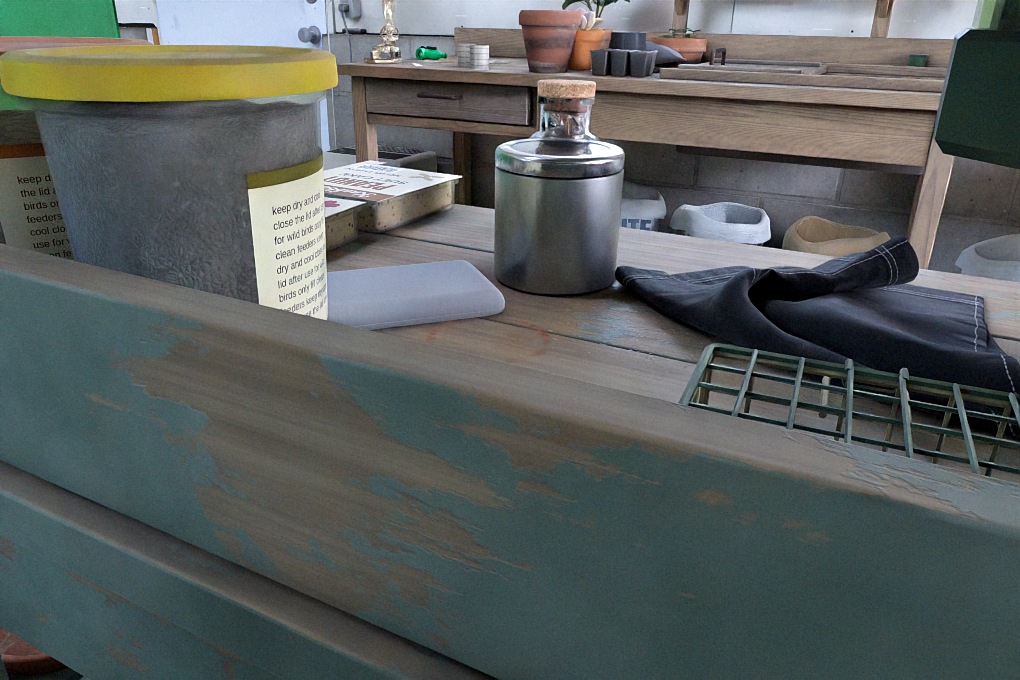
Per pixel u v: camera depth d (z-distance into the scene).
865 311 0.424
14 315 0.263
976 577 0.137
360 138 2.104
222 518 0.245
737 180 2.250
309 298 0.351
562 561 0.183
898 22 2.014
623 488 0.167
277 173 0.313
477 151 2.627
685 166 2.309
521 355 0.413
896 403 0.298
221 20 3.072
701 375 0.297
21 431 0.289
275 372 0.209
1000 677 0.142
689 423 0.165
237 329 0.211
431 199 0.688
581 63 1.909
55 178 0.331
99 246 0.310
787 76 1.576
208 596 0.246
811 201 2.177
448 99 1.894
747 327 0.405
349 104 2.812
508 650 0.202
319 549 0.226
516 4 2.487
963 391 0.287
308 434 0.211
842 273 0.453
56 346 0.257
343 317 0.432
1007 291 0.520
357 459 0.205
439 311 0.450
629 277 0.506
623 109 1.737
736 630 0.166
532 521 0.183
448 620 0.210
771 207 2.231
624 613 0.179
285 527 0.231
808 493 0.147
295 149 0.323
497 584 0.196
